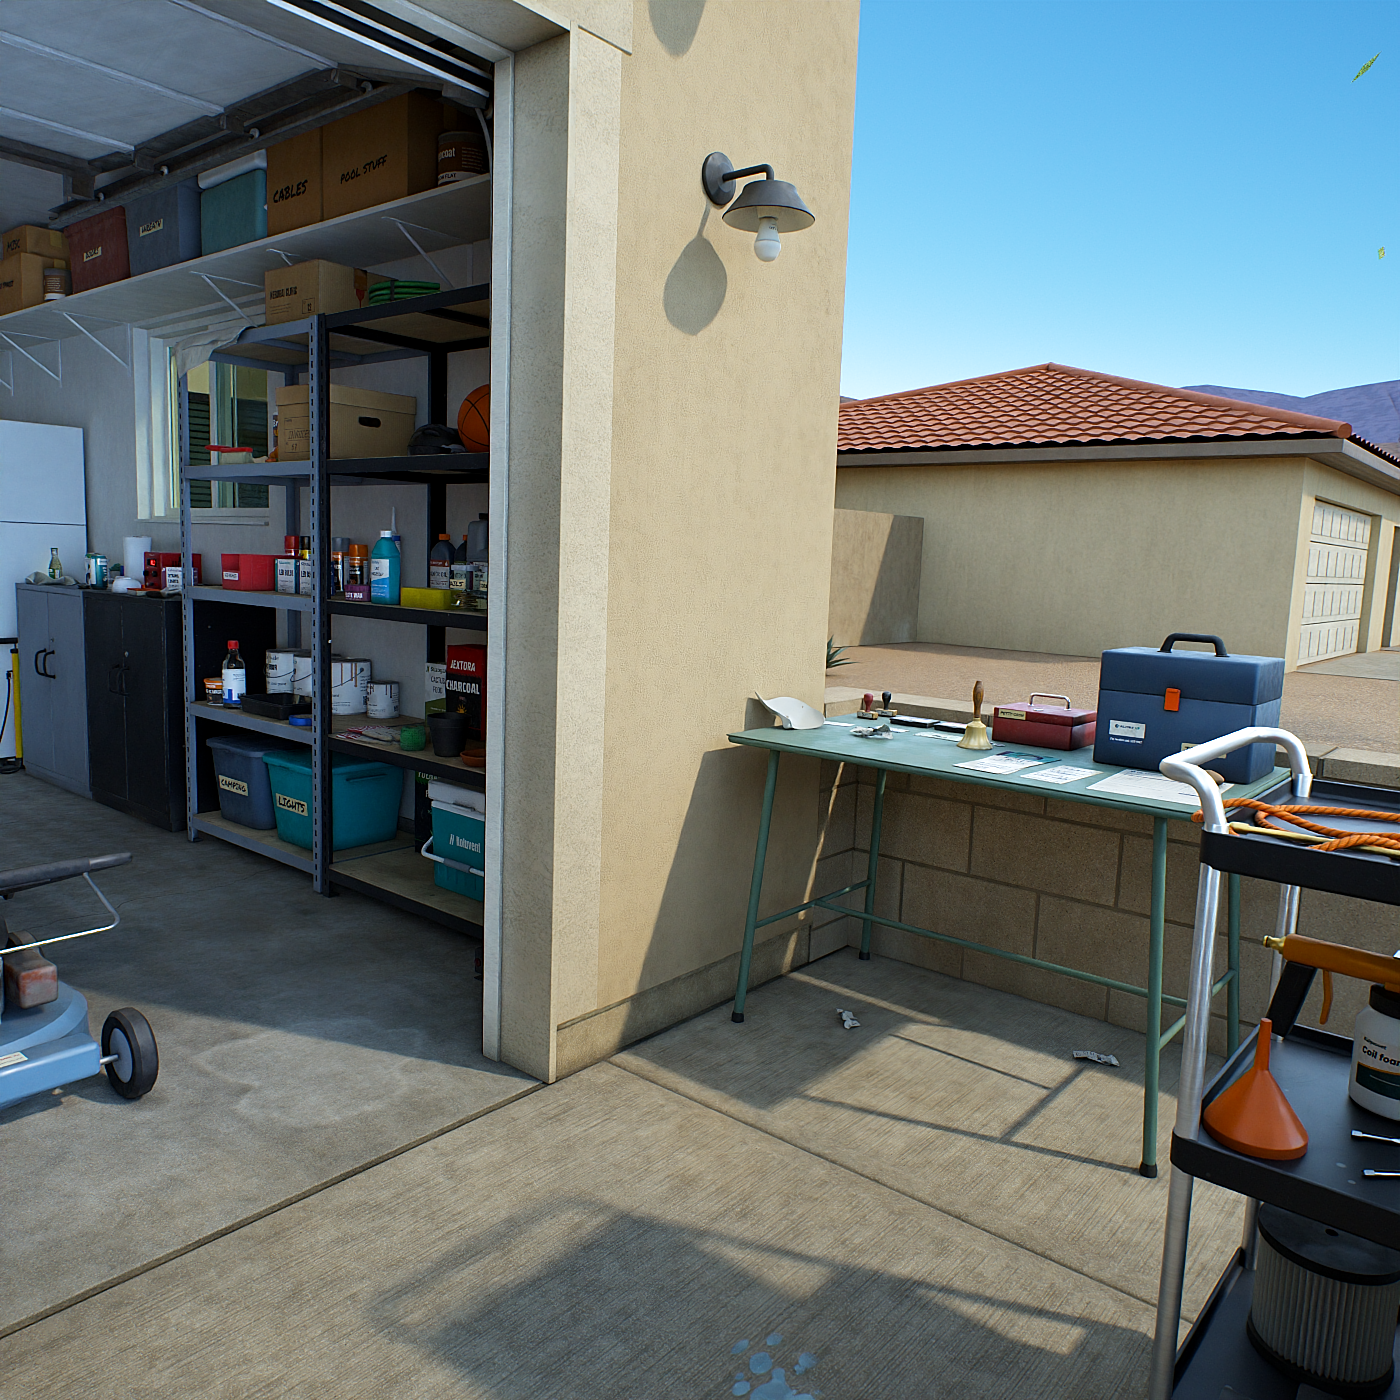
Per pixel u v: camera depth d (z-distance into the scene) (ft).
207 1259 5.778
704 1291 5.674
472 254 11.697
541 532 7.422
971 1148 7.161
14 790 15.983
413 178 10.695
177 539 16.447
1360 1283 4.373
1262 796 4.551
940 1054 8.516
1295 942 4.647
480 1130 7.156
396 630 13.097
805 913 10.232
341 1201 6.330
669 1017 8.871
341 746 11.333
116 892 11.620
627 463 7.775
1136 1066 8.436
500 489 7.601
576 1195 6.475
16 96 9.515
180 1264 5.731
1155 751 7.762
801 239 9.042
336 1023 8.663
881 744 8.502
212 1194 6.351
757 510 8.991
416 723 12.544
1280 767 8.145
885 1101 7.742
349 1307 5.456
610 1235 6.109
